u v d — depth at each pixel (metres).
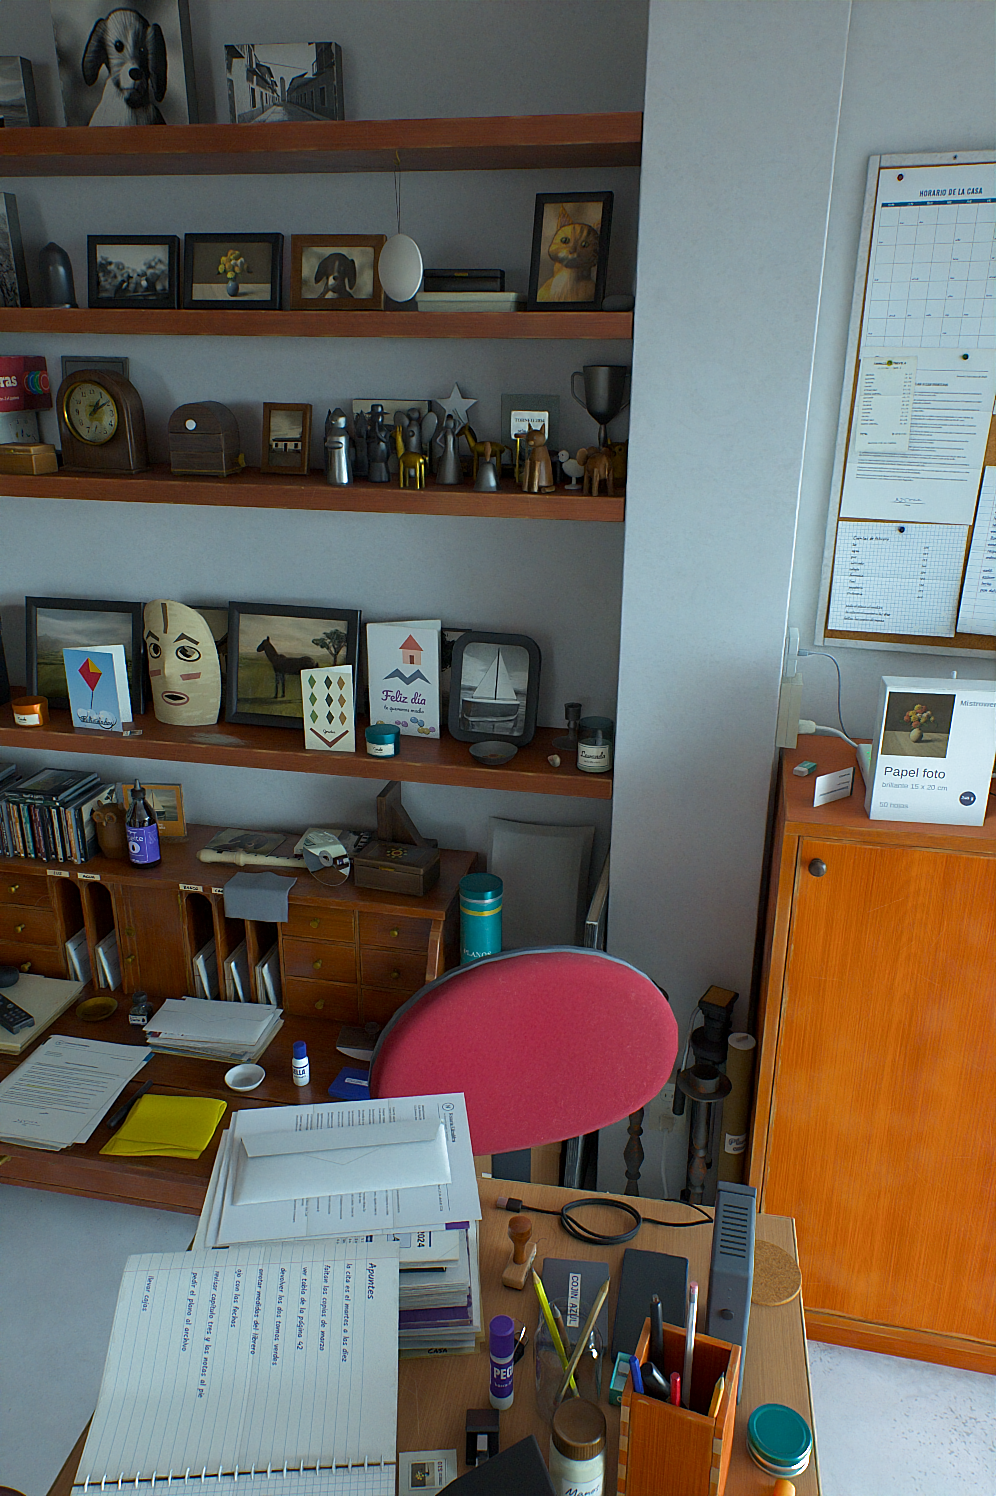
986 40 1.719
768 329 1.734
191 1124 2.036
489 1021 1.518
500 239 2.023
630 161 1.882
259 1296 1.135
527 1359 1.172
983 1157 1.852
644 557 1.895
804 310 1.714
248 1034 2.249
